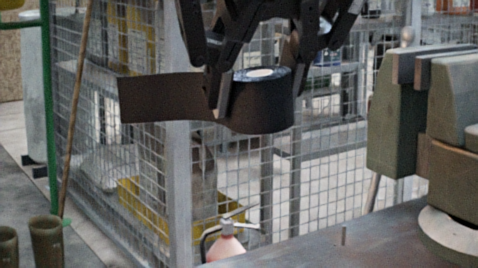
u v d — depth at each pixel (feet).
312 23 1.358
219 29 1.392
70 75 10.893
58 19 12.228
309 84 16.455
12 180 12.613
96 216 10.205
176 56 7.299
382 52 9.899
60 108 12.554
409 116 2.641
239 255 2.395
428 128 2.476
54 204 10.655
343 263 2.332
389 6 14.898
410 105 2.634
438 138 2.440
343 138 9.488
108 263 9.426
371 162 2.768
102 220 10.063
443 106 2.400
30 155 12.988
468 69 2.422
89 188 10.671
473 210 2.374
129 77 1.592
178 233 7.708
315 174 13.093
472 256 2.250
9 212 11.099
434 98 2.433
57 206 10.692
